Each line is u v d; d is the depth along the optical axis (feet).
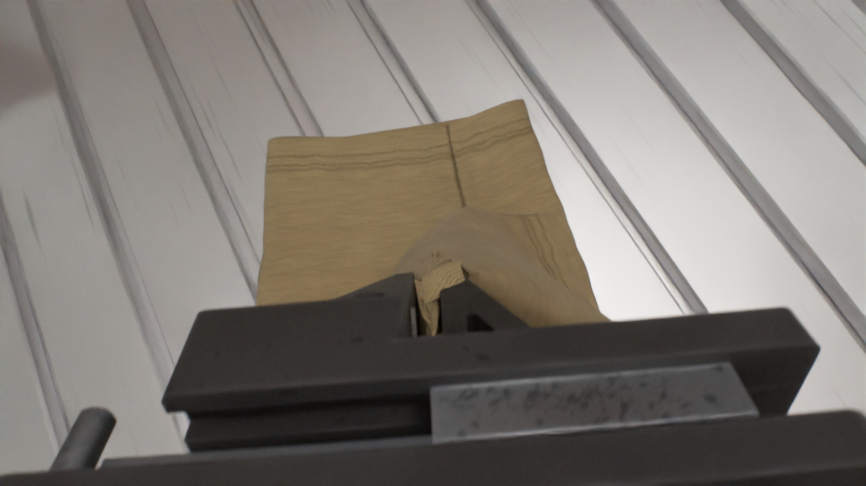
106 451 0.868
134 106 1.050
